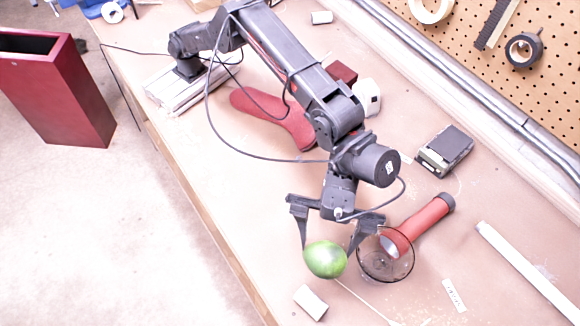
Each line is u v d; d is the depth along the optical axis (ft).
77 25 8.332
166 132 3.128
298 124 3.168
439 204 2.674
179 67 3.182
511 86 2.671
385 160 1.867
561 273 2.570
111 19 3.808
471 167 3.014
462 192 2.890
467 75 3.034
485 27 2.511
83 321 5.096
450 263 2.589
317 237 2.667
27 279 5.375
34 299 5.233
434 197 2.759
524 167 2.901
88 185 6.206
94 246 5.657
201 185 2.869
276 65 1.910
